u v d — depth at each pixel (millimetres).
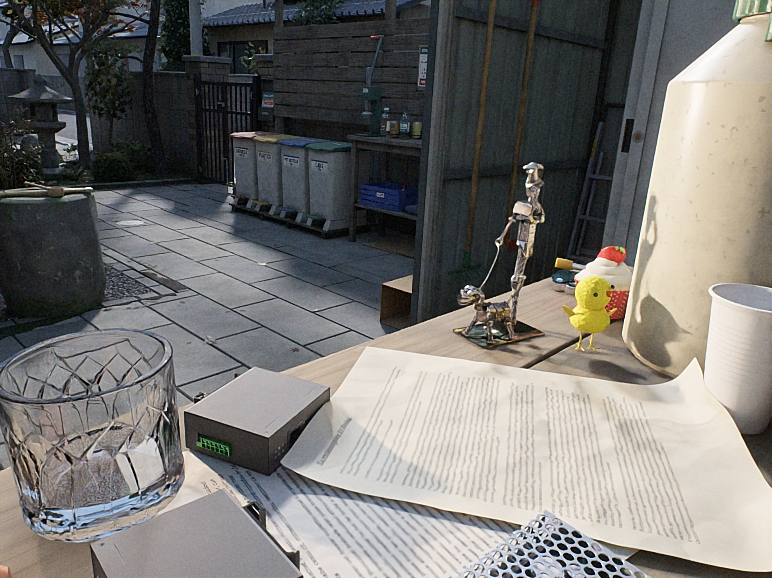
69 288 2742
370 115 4682
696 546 314
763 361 405
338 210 4545
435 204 2459
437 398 456
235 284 3385
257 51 17191
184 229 4631
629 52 3231
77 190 2800
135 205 5445
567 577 257
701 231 477
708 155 466
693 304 492
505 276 3121
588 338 599
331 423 397
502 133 2775
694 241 483
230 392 394
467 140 2601
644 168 1820
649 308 532
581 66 3171
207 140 6580
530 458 385
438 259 2671
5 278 2693
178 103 7204
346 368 503
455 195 2629
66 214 2670
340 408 426
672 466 385
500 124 2750
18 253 2619
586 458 388
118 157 6471
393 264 3969
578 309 552
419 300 2575
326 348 2599
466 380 487
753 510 341
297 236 4601
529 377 500
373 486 348
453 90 2454
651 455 396
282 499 334
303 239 4517
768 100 429
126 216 4973
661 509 342
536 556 265
